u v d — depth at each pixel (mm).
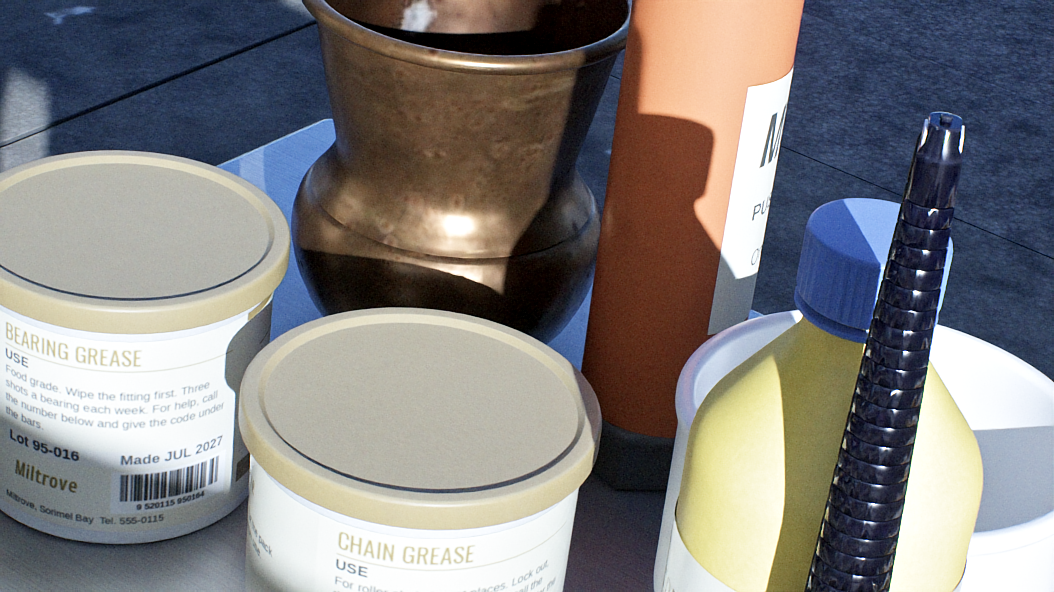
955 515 576
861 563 535
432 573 679
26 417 762
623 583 794
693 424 597
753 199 796
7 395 764
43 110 2997
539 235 856
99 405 753
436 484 673
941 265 503
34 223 775
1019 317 2820
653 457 833
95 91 3058
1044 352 2756
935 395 578
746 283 815
